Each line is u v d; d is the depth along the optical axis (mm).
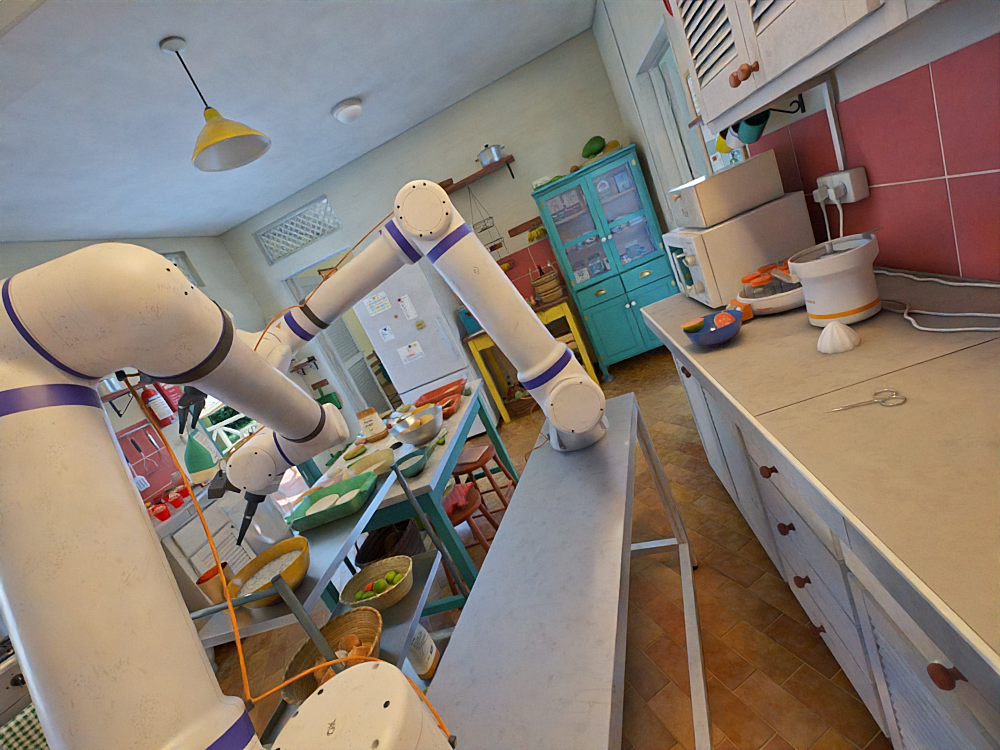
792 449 748
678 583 1776
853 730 1145
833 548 889
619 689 698
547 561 984
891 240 1211
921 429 669
